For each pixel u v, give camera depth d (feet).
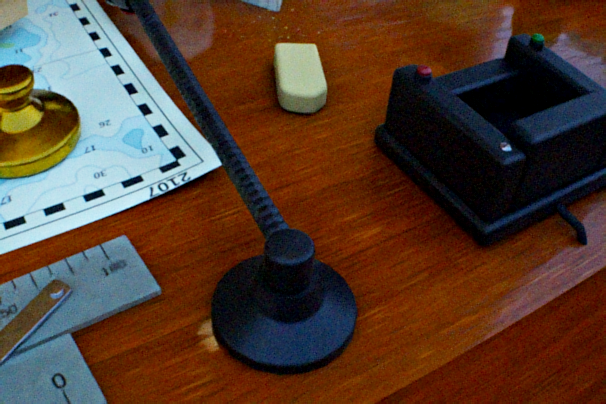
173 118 1.161
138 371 0.814
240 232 0.991
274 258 0.794
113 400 0.782
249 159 1.106
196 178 1.065
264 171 1.088
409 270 0.964
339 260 0.968
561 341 0.803
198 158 1.074
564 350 0.776
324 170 1.101
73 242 0.951
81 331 0.847
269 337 0.829
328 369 0.839
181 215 1.006
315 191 1.065
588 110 0.984
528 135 0.927
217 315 0.860
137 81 1.237
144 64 1.280
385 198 1.066
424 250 0.994
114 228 0.977
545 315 0.898
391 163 1.126
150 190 1.028
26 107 1.042
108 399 0.782
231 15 1.434
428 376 0.835
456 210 1.021
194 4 1.459
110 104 1.183
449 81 1.110
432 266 0.973
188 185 1.052
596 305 0.869
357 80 1.291
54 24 1.369
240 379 0.819
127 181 1.044
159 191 1.025
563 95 1.102
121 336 0.847
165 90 1.224
